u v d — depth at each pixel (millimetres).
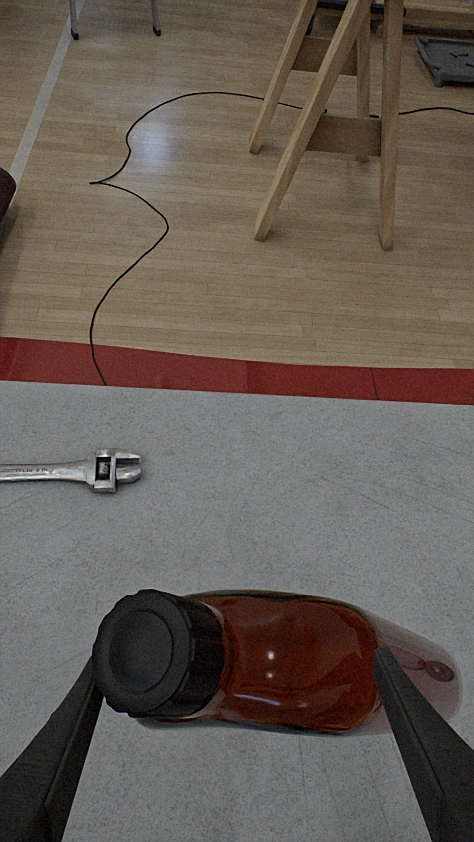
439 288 2228
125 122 2738
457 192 2639
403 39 3615
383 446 809
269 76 3154
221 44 3337
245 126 2817
